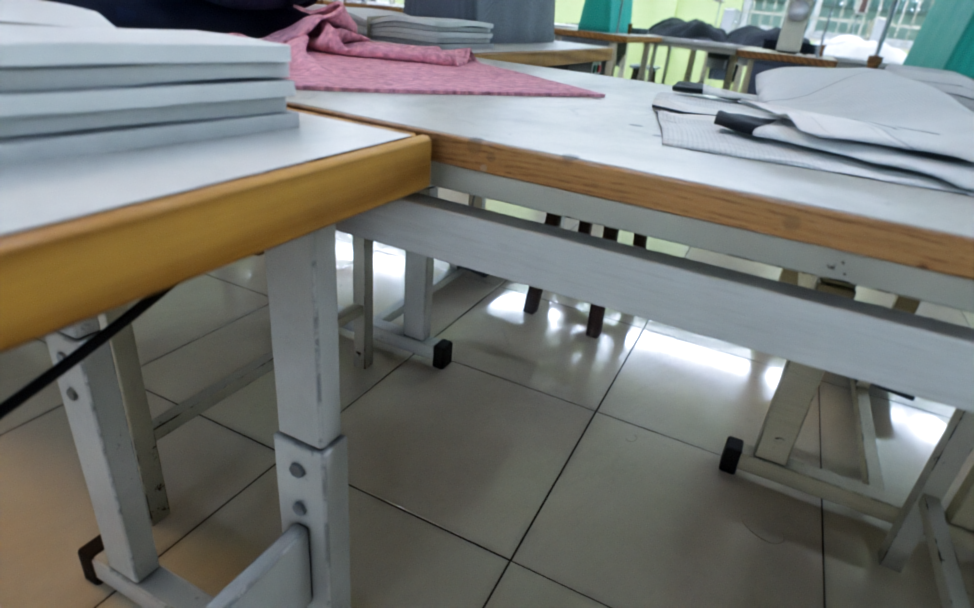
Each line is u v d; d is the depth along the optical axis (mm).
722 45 4539
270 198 314
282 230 328
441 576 981
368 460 1208
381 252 2186
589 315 1748
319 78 633
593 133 520
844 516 1195
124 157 318
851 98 693
